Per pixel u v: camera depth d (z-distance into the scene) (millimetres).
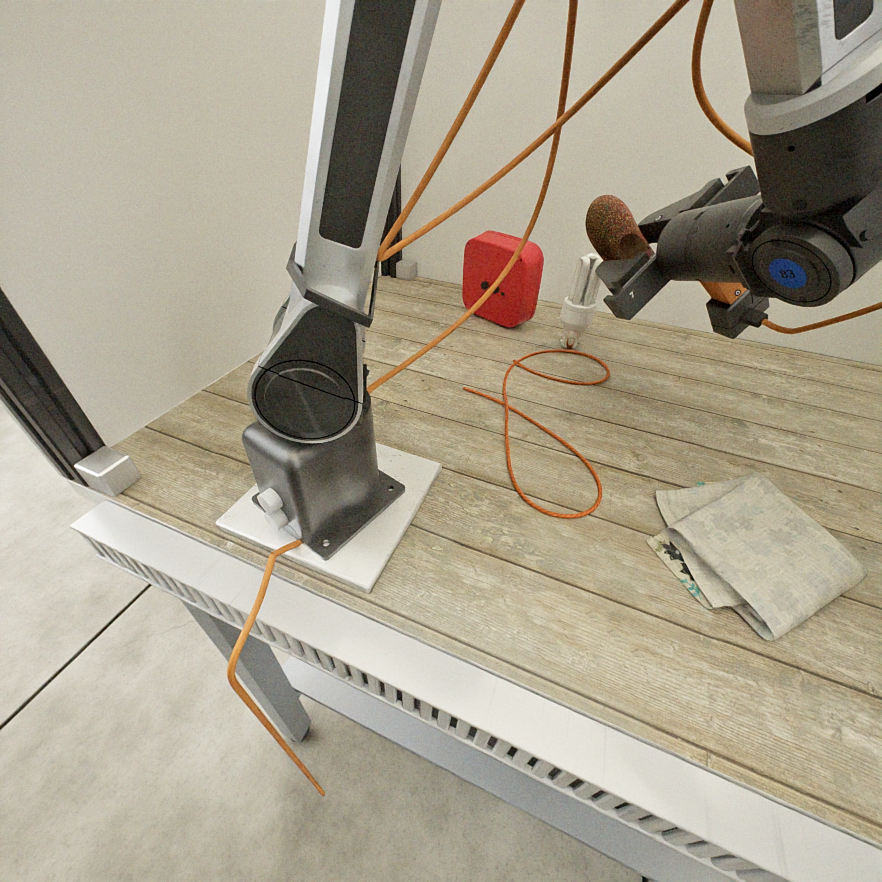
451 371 510
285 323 209
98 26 289
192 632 1078
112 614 1105
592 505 354
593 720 235
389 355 533
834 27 165
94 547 333
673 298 618
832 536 310
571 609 281
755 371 543
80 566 1207
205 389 458
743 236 261
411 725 745
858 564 296
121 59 306
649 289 370
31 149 275
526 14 496
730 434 438
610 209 413
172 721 929
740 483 345
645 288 369
